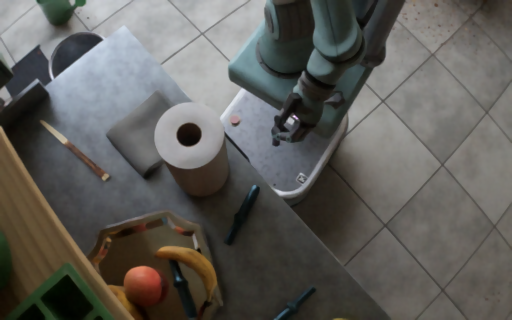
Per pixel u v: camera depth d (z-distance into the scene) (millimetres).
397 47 2136
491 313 1755
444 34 2170
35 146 1044
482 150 1986
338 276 967
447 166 1961
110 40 1130
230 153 1045
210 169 843
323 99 751
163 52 2107
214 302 930
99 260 964
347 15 671
